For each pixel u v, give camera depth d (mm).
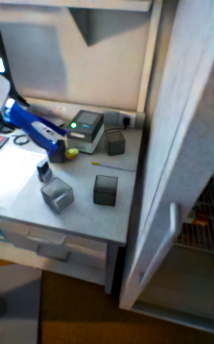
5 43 912
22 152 892
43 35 853
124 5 519
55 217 660
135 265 599
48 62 930
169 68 572
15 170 810
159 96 775
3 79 402
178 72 384
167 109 455
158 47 792
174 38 577
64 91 1018
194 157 270
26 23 835
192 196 326
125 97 969
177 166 288
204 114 225
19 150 901
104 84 946
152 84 898
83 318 1191
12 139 959
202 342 1128
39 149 911
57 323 1170
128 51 825
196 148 259
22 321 1163
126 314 1211
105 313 1212
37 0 552
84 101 1033
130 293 833
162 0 676
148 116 1014
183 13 466
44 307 1224
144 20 741
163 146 416
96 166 841
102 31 795
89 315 1202
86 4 534
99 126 900
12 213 666
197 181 300
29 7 792
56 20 803
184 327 1174
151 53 793
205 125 234
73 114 1075
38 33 852
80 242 727
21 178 780
